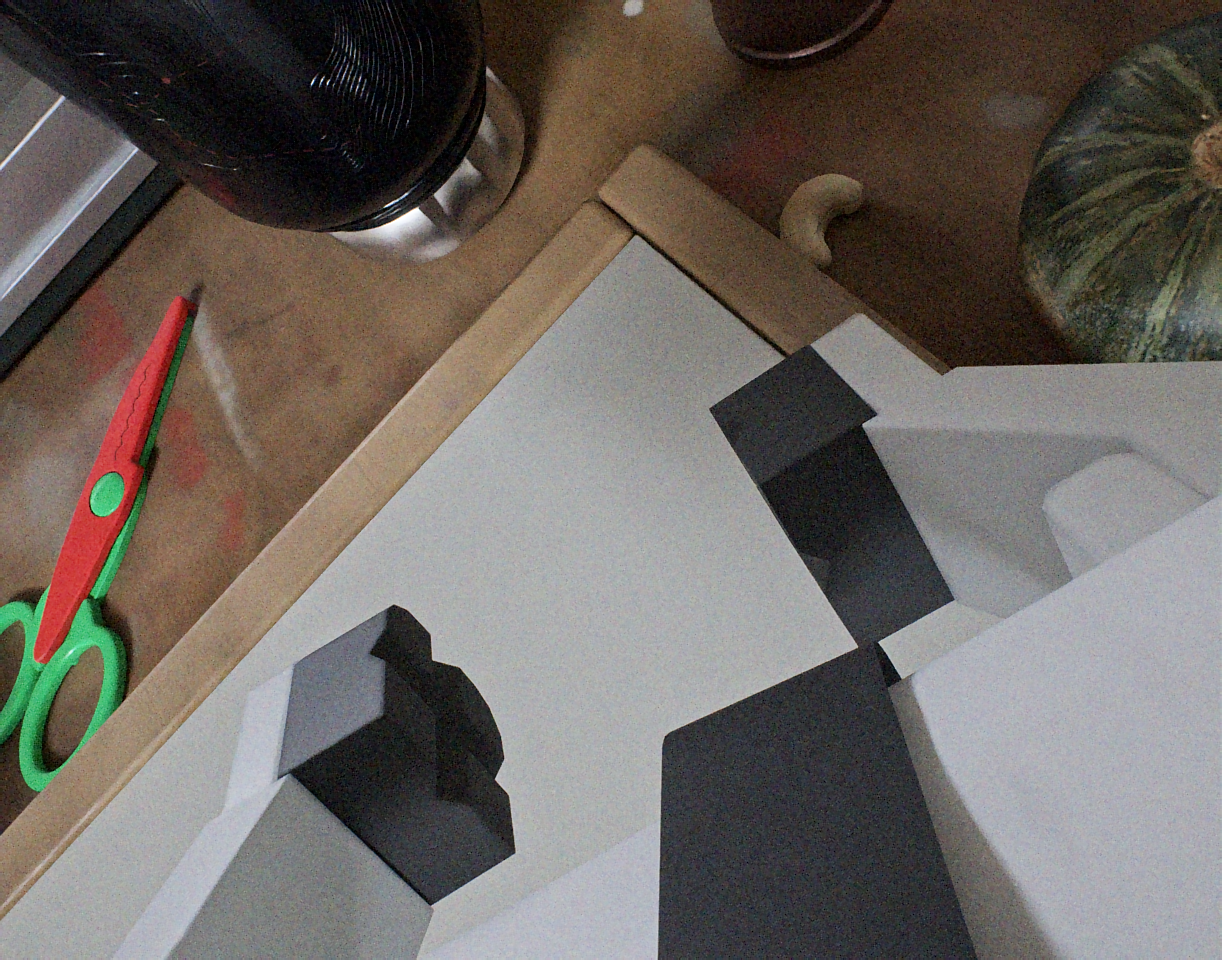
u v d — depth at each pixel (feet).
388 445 0.737
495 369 0.720
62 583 1.092
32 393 1.248
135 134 0.781
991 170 0.832
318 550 0.734
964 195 0.835
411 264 1.018
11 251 1.150
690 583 0.616
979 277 0.810
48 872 0.751
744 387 0.284
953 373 0.236
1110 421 0.192
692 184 0.698
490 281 1.010
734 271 0.664
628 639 0.621
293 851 0.250
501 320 0.729
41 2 0.644
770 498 0.246
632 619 0.624
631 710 0.607
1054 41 0.843
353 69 0.768
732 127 0.947
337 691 0.274
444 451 0.718
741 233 0.670
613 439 0.666
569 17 1.071
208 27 0.688
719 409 0.282
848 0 0.881
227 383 1.116
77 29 0.666
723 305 0.679
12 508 1.200
